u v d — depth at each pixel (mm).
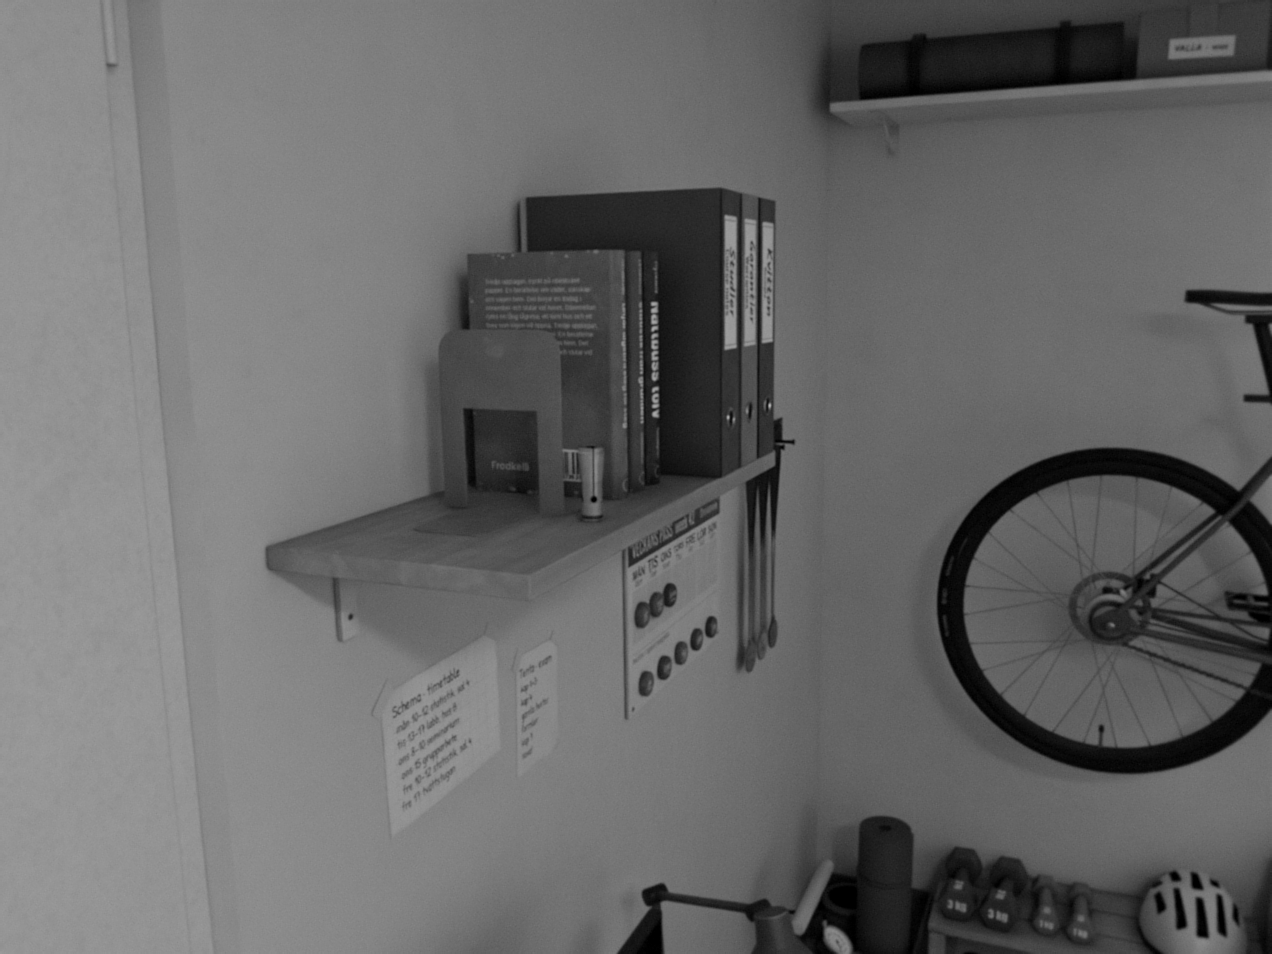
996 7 2272
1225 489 2003
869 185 2440
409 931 1064
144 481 770
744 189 1907
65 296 687
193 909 836
